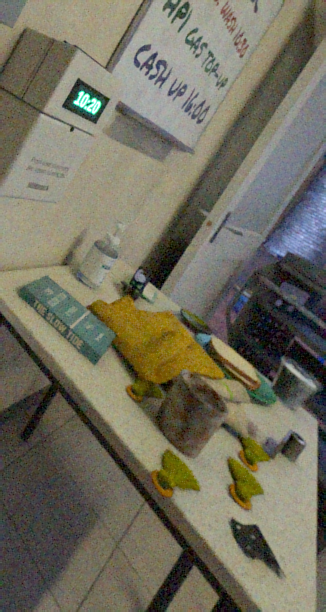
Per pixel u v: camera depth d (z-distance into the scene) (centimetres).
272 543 60.8
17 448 142.7
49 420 161.8
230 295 500.1
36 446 147.5
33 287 88.1
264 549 56.3
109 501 143.3
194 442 66.9
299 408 108.6
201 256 164.1
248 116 180.5
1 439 142.6
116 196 121.2
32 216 93.3
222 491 64.7
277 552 59.9
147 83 97.8
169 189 152.7
